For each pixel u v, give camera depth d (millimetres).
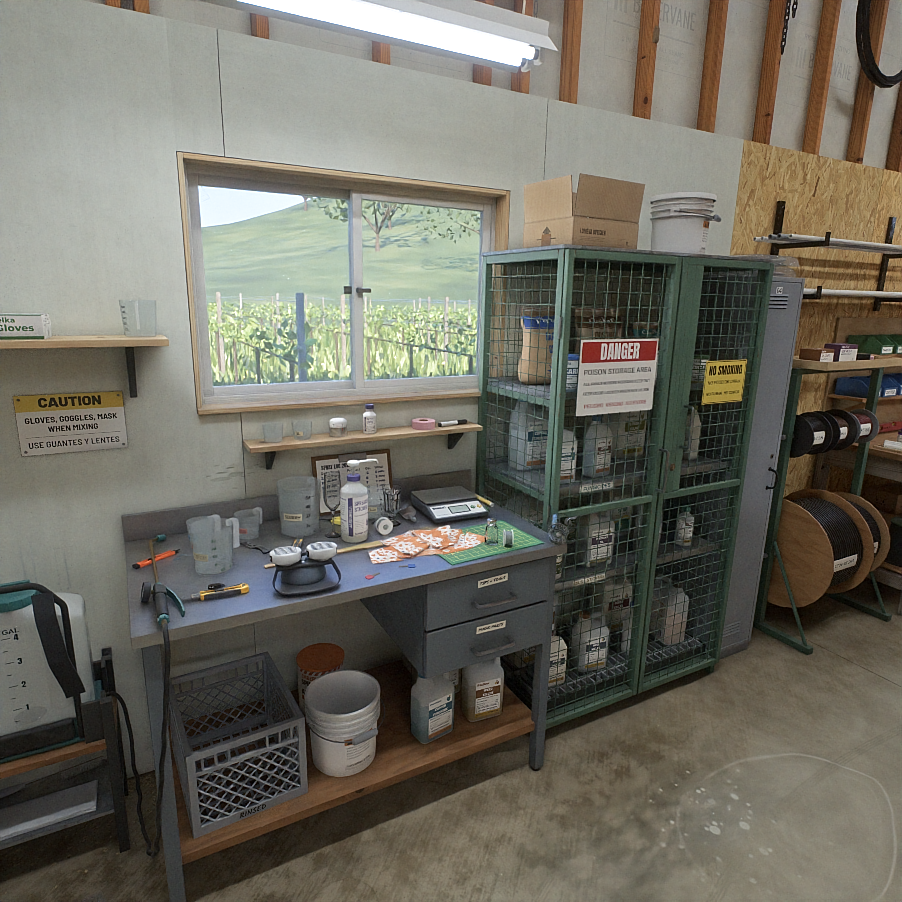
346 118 2025
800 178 3151
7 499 1804
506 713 2248
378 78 2046
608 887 1802
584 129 2471
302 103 1952
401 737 2115
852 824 2037
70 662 1682
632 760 2303
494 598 1939
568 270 1946
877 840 1978
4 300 1699
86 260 1769
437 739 2109
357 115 2040
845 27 3194
